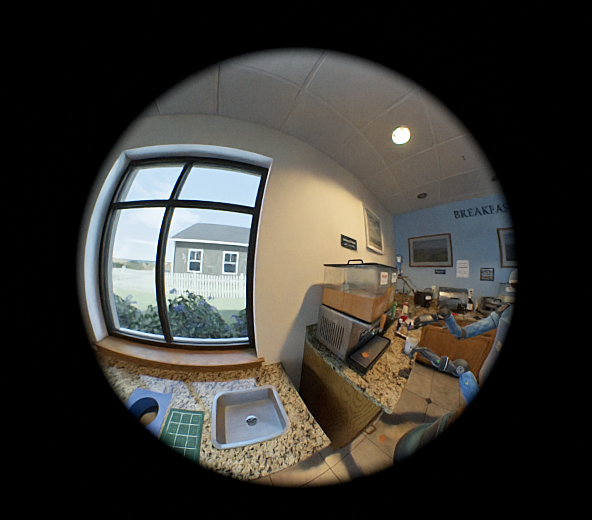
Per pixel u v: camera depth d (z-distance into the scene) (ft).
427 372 1.681
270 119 1.423
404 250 5.170
